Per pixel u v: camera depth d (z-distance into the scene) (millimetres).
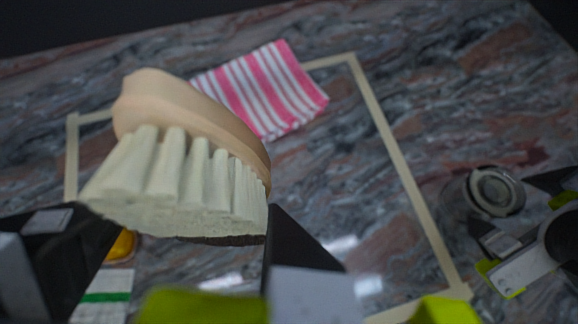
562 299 335
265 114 427
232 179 101
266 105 435
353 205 382
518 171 403
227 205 90
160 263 351
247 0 517
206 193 84
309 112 419
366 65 483
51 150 415
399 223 372
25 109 444
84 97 454
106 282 340
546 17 525
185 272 347
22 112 442
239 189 101
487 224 279
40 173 400
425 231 367
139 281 342
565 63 486
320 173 401
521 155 413
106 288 337
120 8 463
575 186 249
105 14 465
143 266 349
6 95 455
